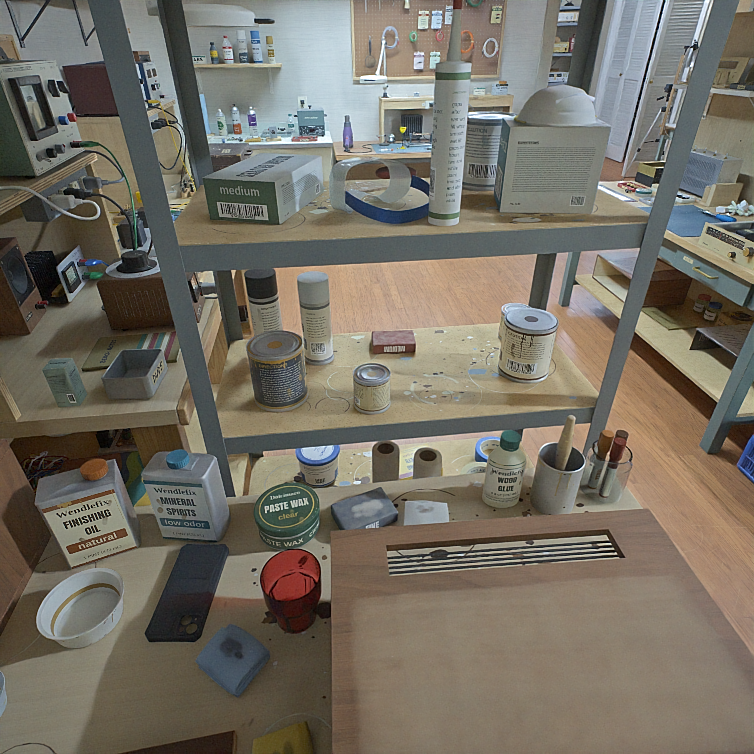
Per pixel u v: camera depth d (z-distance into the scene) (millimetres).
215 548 833
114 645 717
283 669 686
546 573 633
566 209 848
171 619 733
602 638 566
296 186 857
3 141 1029
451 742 484
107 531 808
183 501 807
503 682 528
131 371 1079
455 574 632
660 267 2957
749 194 2622
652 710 508
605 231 806
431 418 974
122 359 1060
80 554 809
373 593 612
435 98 722
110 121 1938
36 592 788
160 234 722
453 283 3727
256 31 3727
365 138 4304
